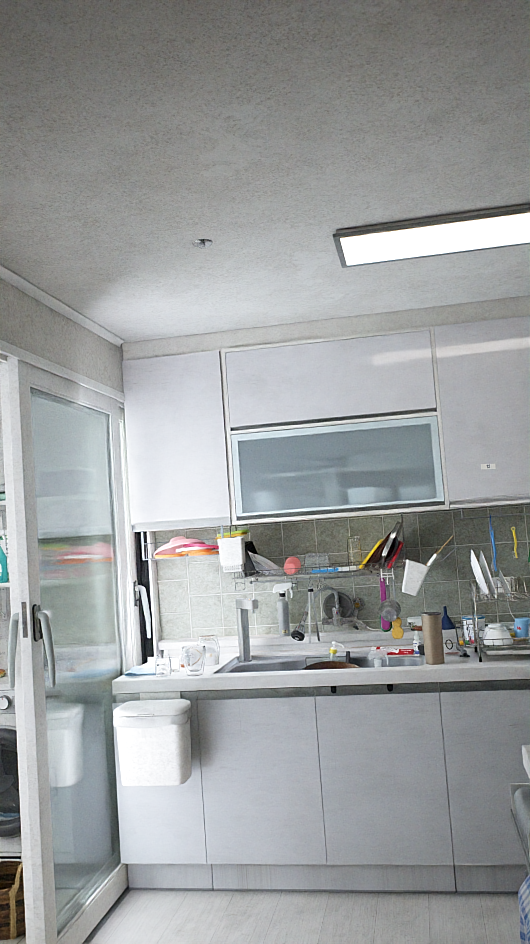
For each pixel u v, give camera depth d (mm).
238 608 3732
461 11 1505
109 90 1685
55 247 2548
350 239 2594
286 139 1950
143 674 3409
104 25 1472
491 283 3281
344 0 1450
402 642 3725
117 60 1582
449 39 1590
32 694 2704
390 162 2114
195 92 1716
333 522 3912
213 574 4007
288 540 3948
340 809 3145
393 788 3113
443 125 1936
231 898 3200
